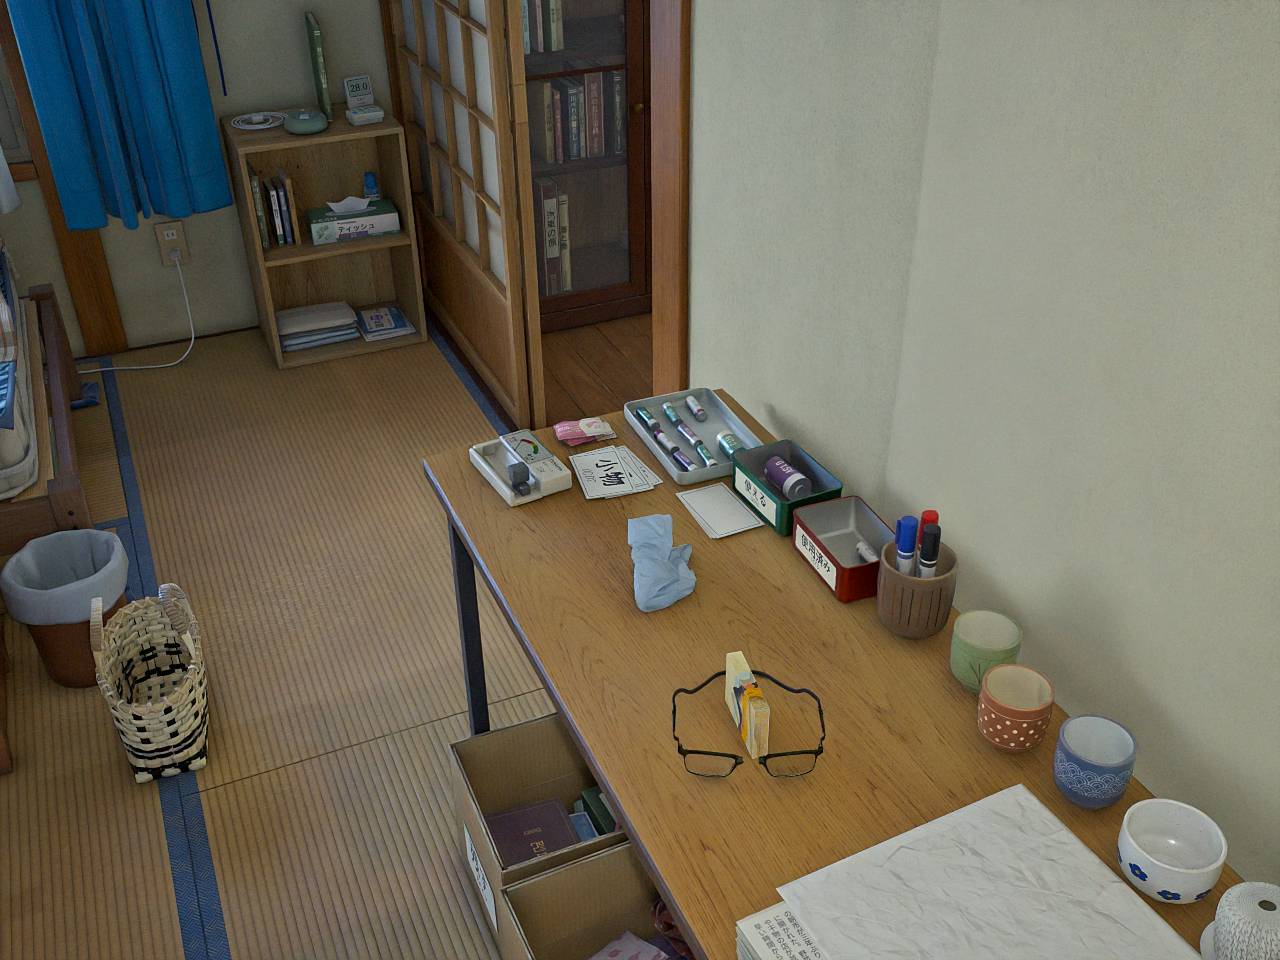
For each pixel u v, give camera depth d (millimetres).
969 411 1482
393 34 3679
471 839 2024
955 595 1598
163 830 2239
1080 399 1302
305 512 3077
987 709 1286
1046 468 1376
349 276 3980
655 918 1937
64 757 2394
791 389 1880
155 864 2176
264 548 2953
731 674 1342
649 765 1304
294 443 3355
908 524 1402
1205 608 1208
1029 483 1409
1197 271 1125
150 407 3529
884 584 1433
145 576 2867
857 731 1342
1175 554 1228
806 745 1325
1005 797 1190
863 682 1406
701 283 2089
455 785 2061
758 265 1888
